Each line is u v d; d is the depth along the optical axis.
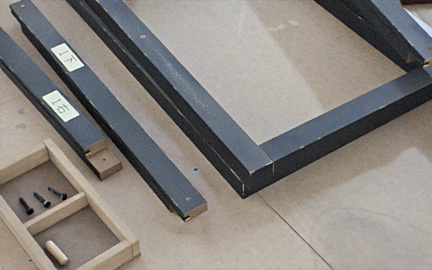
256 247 0.719
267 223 0.739
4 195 0.763
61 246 0.718
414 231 0.730
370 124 0.783
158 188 0.751
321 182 0.775
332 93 0.870
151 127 0.835
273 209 0.753
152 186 0.764
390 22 0.832
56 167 0.789
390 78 0.887
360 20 0.927
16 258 0.715
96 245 0.718
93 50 0.931
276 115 0.846
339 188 0.770
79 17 0.979
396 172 0.784
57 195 0.762
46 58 0.910
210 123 0.762
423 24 0.870
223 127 0.758
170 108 0.831
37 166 0.790
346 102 0.781
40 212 0.747
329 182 0.775
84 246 0.717
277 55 0.920
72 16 0.981
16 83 0.879
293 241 0.724
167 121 0.842
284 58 0.916
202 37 0.947
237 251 0.716
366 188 0.769
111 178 0.783
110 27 0.909
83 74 0.859
